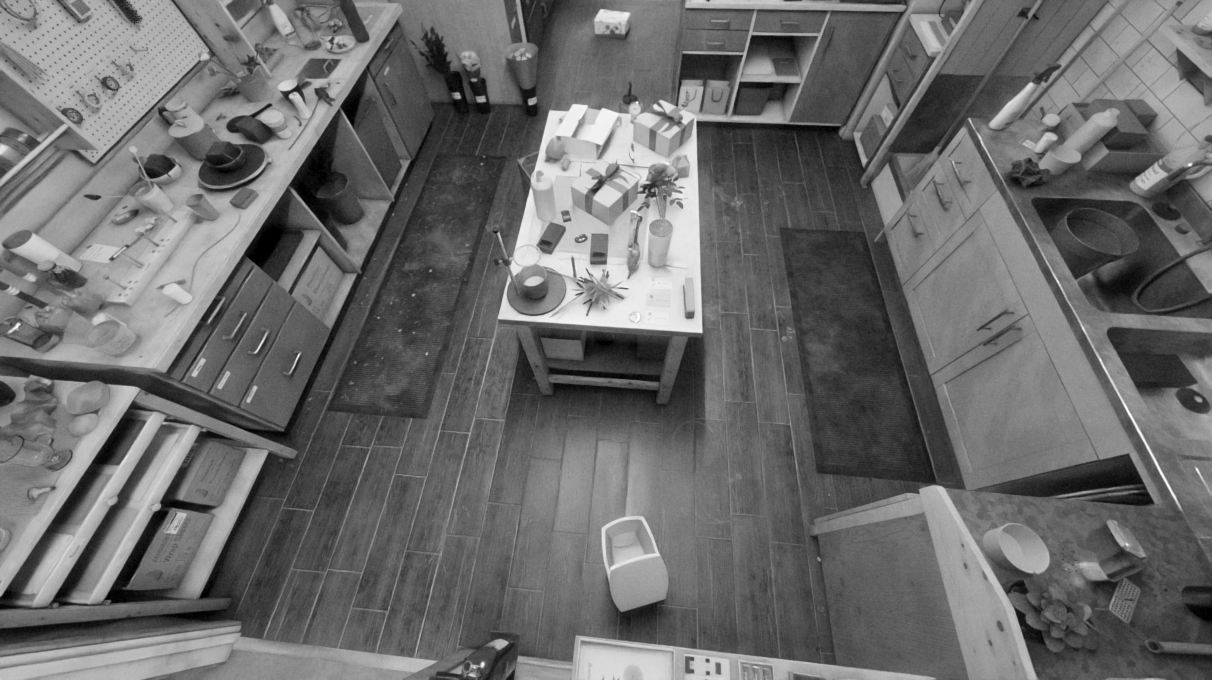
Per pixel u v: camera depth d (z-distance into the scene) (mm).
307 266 2383
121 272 1737
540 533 2026
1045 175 1859
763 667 1062
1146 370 1492
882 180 2993
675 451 2204
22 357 1548
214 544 1861
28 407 1405
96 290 1694
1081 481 1660
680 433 2250
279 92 2354
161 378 1611
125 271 1739
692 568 1939
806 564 1937
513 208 3105
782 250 2851
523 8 3576
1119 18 2052
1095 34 2070
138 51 1955
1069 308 1556
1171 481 1248
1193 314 1607
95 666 1336
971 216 2052
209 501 1890
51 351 1558
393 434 2284
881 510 1459
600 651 1081
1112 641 1065
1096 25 2156
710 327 2571
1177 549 1161
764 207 3051
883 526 1444
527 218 1861
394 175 3094
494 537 2022
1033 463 1658
